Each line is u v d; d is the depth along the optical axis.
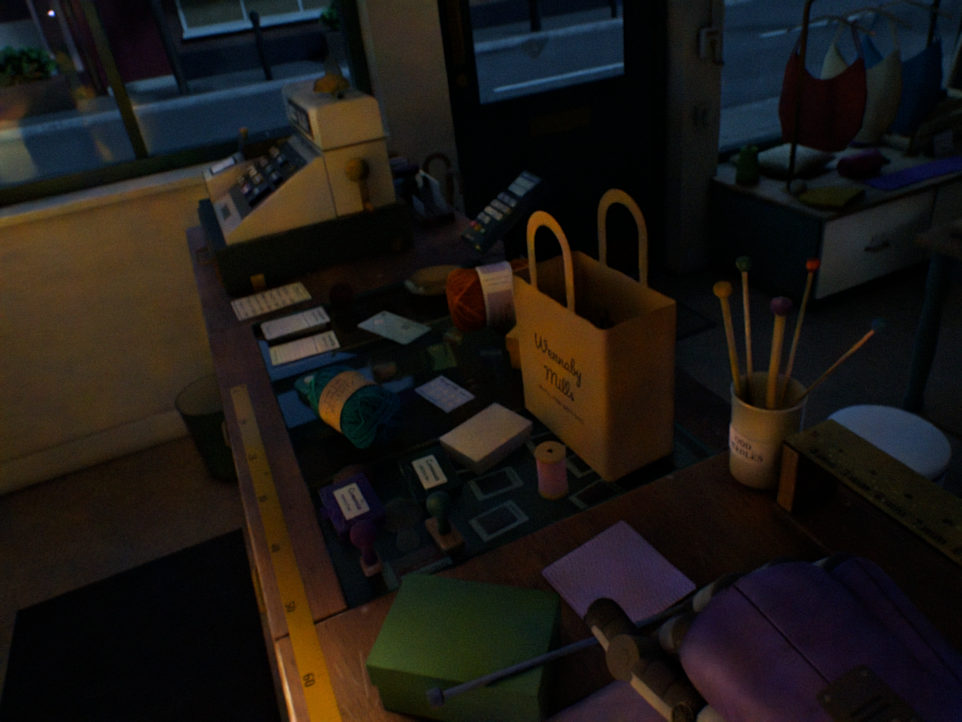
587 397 0.874
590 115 3.050
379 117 1.525
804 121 2.965
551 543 0.823
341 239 1.592
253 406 1.147
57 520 2.389
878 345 2.740
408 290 1.408
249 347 1.324
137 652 1.880
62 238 2.295
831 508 0.803
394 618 0.671
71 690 1.802
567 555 0.800
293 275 1.581
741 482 0.867
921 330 1.940
